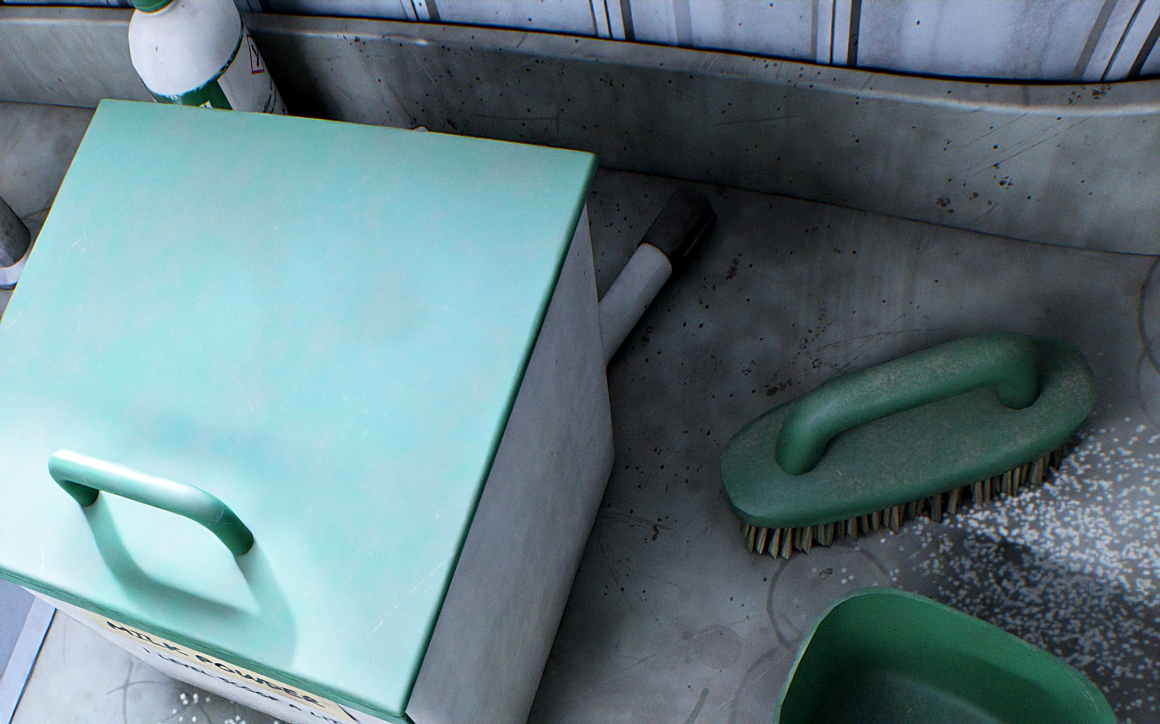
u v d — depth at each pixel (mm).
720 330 619
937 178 560
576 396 508
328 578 423
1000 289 570
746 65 559
